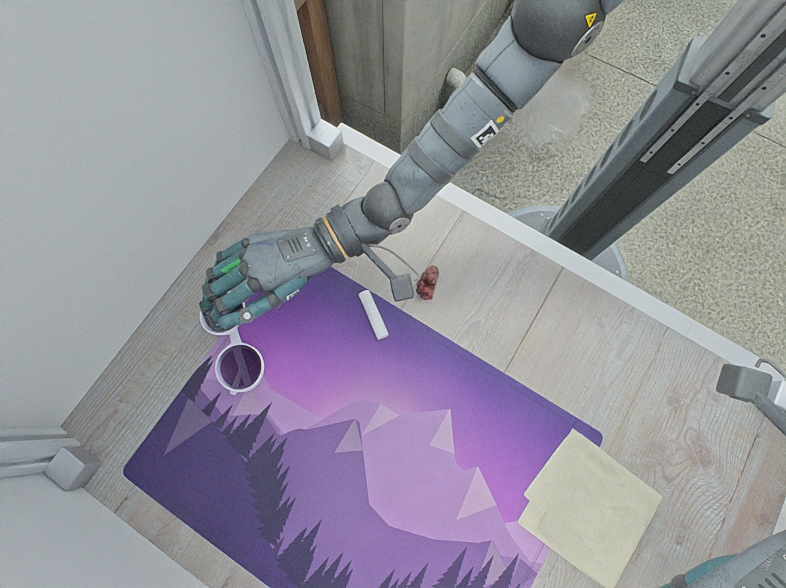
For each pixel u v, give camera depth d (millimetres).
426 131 457
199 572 519
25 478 488
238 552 522
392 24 968
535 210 1253
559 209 1145
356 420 565
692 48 619
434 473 547
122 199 459
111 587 417
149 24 379
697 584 267
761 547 257
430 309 608
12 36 295
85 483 539
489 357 590
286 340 593
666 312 611
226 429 561
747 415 570
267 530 529
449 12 1159
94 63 356
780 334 1382
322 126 646
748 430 564
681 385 580
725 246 1464
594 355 591
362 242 504
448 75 1433
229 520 532
